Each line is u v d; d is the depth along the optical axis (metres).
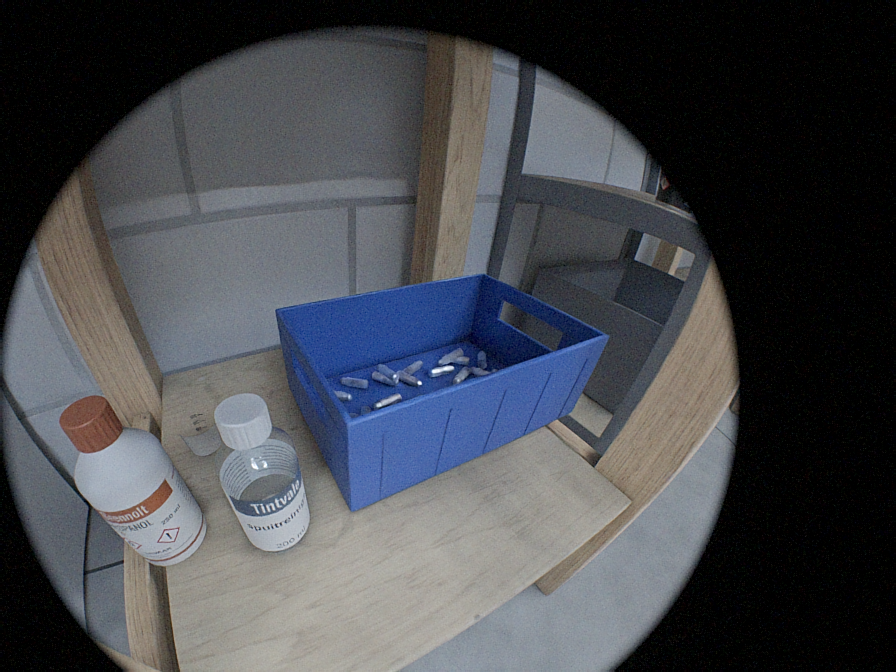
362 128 0.419
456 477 0.321
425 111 0.396
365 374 0.433
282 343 0.361
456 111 0.361
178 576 0.239
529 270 0.741
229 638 0.207
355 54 0.353
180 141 0.338
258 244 0.454
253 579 0.241
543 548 0.262
